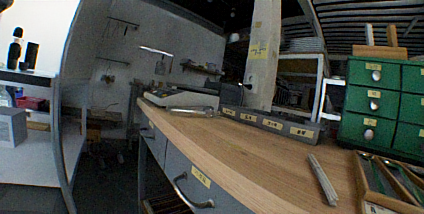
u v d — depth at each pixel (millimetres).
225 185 161
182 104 550
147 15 1848
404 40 910
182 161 308
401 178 73
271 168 168
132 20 1729
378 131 200
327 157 219
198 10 2761
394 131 164
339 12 1449
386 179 83
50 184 420
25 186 388
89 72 1061
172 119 367
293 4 1813
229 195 188
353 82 277
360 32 1571
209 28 3306
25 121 603
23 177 321
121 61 1754
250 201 128
